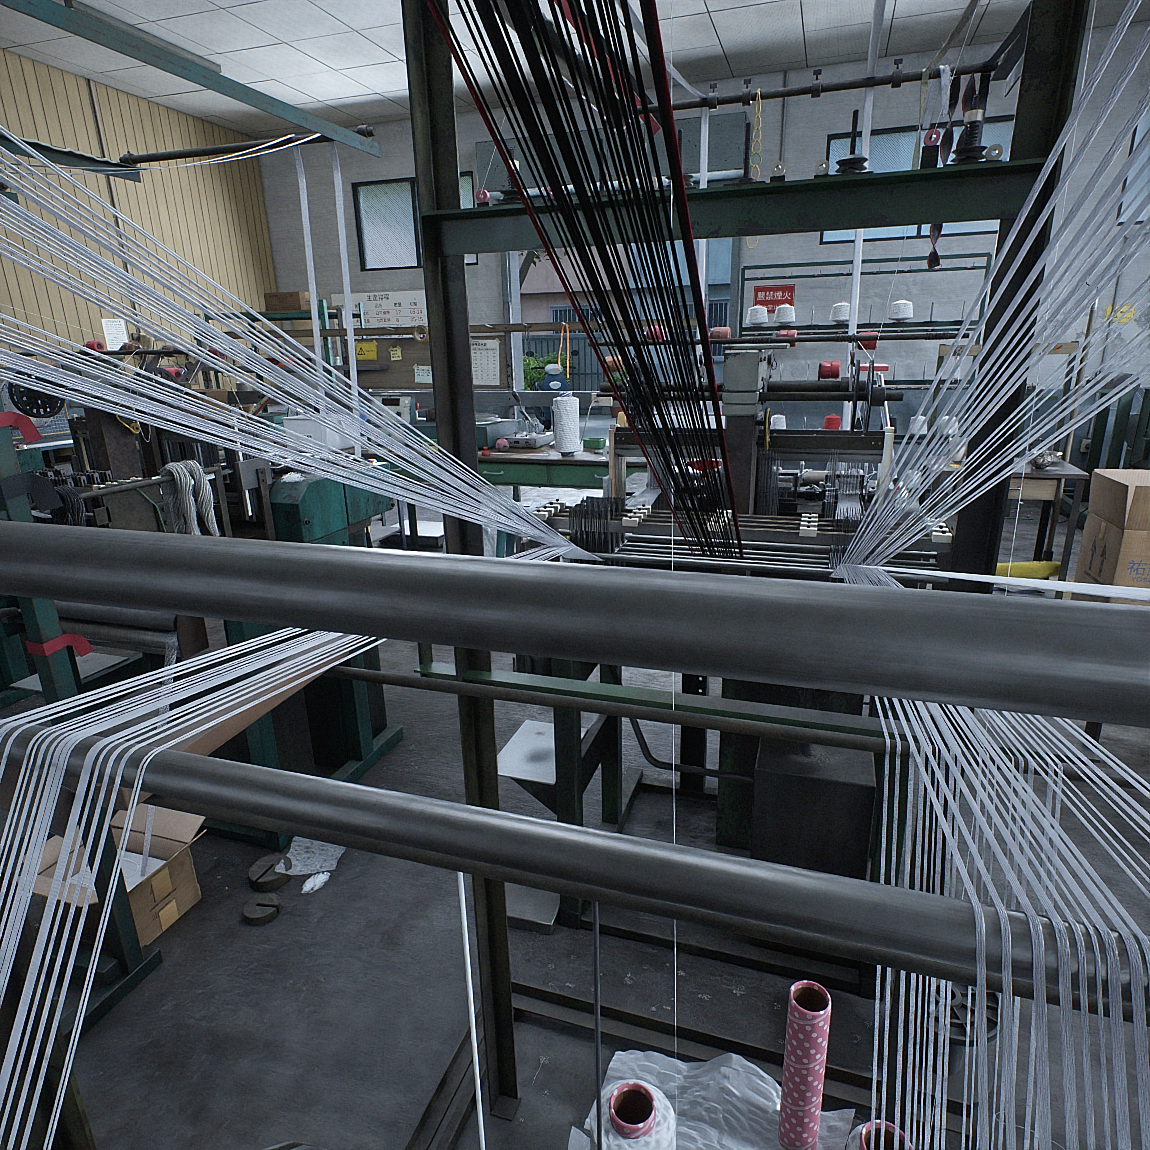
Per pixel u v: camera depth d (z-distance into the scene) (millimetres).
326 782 339
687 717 679
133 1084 1443
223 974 1688
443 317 975
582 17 202
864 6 4991
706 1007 1577
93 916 1746
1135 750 2515
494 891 1252
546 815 2227
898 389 5957
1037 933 247
